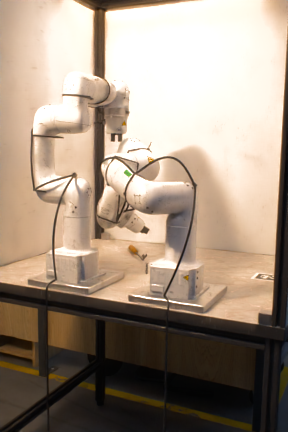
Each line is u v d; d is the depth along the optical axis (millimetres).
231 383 2069
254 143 1808
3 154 1567
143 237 2052
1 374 2497
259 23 1748
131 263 1665
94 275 1393
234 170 1857
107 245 1973
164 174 1983
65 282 1346
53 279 1368
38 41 1686
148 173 1370
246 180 1838
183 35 1872
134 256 1775
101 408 2184
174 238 1234
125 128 1543
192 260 1251
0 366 2589
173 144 1948
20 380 2436
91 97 1368
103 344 2178
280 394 2335
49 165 1413
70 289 1318
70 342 2412
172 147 1952
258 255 1825
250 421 2097
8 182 1602
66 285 1322
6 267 1582
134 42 1960
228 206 1888
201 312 1162
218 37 1816
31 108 1675
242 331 1112
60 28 1789
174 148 1948
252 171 1824
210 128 1870
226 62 1818
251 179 1830
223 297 1292
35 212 1738
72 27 1856
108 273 1451
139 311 1221
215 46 1824
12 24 1563
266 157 1797
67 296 1310
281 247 1057
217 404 2234
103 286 1366
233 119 1835
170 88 1924
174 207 1204
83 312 1309
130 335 2256
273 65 1747
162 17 1901
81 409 2173
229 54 1811
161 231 2021
